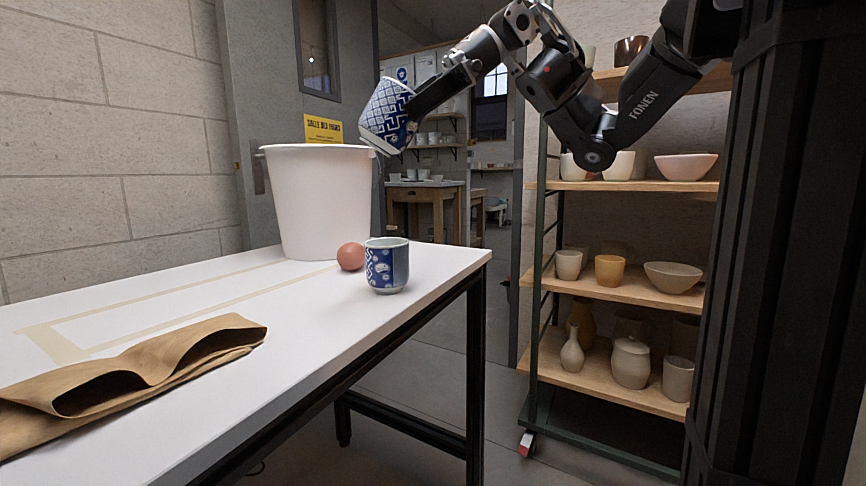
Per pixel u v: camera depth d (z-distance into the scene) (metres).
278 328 0.421
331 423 1.286
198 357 0.335
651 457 1.115
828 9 0.164
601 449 0.972
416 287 0.564
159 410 0.276
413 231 3.768
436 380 1.542
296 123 1.290
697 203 1.164
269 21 1.155
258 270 0.676
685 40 0.260
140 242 1.008
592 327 1.184
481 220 4.091
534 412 1.066
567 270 1.023
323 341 0.386
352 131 1.615
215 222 1.195
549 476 1.050
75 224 0.883
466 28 5.399
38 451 0.237
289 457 1.134
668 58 0.349
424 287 0.563
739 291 0.199
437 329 2.042
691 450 0.271
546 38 0.455
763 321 0.203
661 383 1.015
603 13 1.216
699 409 0.250
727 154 0.229
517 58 1.389
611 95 1.049
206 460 0.243
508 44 0.434
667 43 0.346
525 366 1.113
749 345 0.201
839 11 0.162
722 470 0.217
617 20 1.198
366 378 1.564
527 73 0.440
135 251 0.999
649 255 1.262
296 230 0.727
